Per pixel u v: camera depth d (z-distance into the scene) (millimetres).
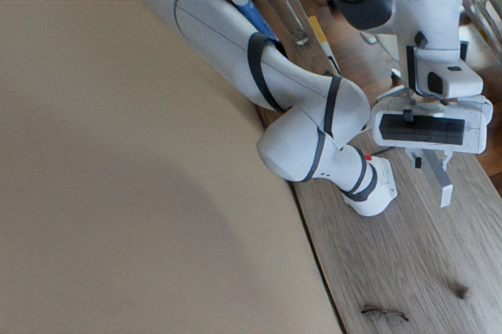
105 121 378
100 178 331
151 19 611
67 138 333
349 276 729
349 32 1904
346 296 717
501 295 719
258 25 796
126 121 402
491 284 726
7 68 339
